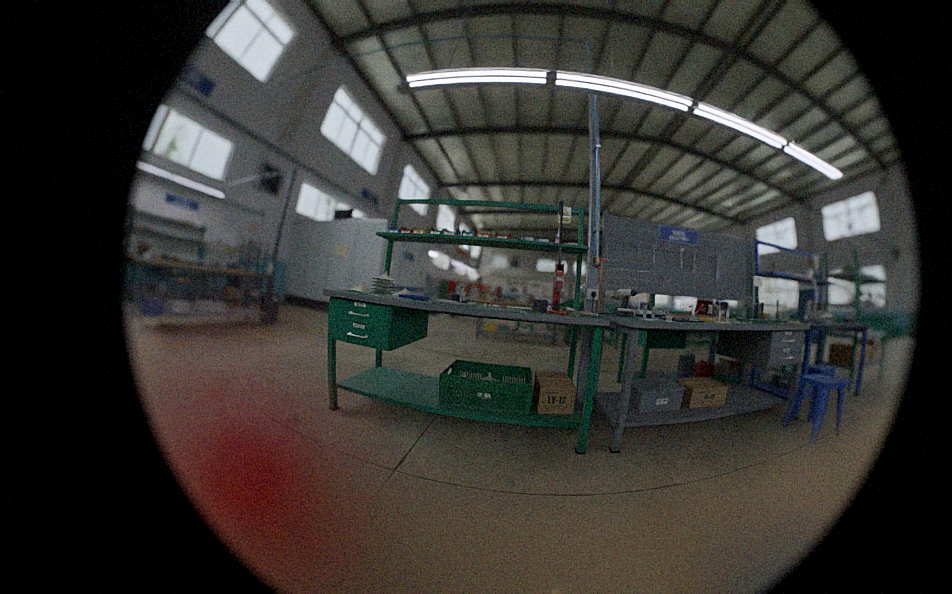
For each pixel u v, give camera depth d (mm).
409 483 78
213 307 1963
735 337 1662
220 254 3215
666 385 1599
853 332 1595
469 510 70
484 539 57
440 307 1315
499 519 67
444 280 18956
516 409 1459
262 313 2790
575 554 51
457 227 22339
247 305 2865
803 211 10024
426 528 57
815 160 1467
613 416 1459
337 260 5358
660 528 57
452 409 1421
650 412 1491
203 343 1429
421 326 1829
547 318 1299
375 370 1850
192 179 2101
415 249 7154
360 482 70
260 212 4247
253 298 4283
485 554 50
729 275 2003
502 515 69
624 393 1294
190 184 2123
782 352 1263
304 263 5382
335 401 1340
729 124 1575
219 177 2995
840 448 60
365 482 71
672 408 1495
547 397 1497
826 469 53
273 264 2988
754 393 1596
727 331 1774
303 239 5437
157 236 1753
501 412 1466
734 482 72
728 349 1724
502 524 64
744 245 2021
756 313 1495
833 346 1748
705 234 2040
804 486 51
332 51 4720
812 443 842
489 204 2095
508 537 58
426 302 1352
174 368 75
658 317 1821
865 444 51
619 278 2027
